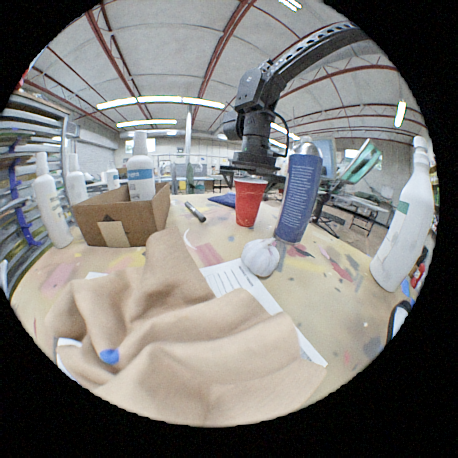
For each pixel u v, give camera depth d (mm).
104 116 1948
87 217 96
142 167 135
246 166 183
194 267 76
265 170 178
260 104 136
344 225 1488
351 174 751
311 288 68
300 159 120
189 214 284
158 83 1420
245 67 1044
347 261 76
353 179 785
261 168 181
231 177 213
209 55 842
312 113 1811
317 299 52
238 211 223
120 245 126
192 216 272
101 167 2962
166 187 272
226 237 188
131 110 2207
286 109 2121
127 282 70
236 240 179
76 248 87
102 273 75
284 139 4753
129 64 645
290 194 146
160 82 1402
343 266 73
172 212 291
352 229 1239
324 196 1326
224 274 110
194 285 66
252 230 210
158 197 170
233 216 280
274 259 93
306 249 134
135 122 2605
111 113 1951
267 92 108
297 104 1702
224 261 131
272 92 113
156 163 4845
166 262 63
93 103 1136
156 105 2330
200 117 3491
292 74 73
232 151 5964
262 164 171
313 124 2296
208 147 5456
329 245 127
